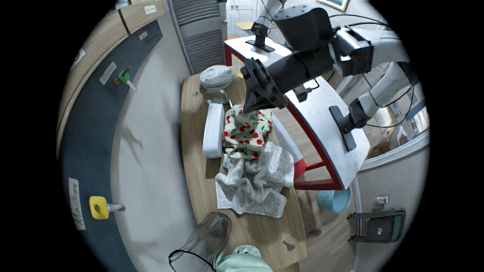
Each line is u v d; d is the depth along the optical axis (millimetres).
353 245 649
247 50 503
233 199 272
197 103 395
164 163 242
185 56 545
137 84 157
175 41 374
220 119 299
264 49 503
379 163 582
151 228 116
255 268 138
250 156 295
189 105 392
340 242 731
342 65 94
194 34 481
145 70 180
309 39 83
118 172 95
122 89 104
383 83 104
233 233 255
